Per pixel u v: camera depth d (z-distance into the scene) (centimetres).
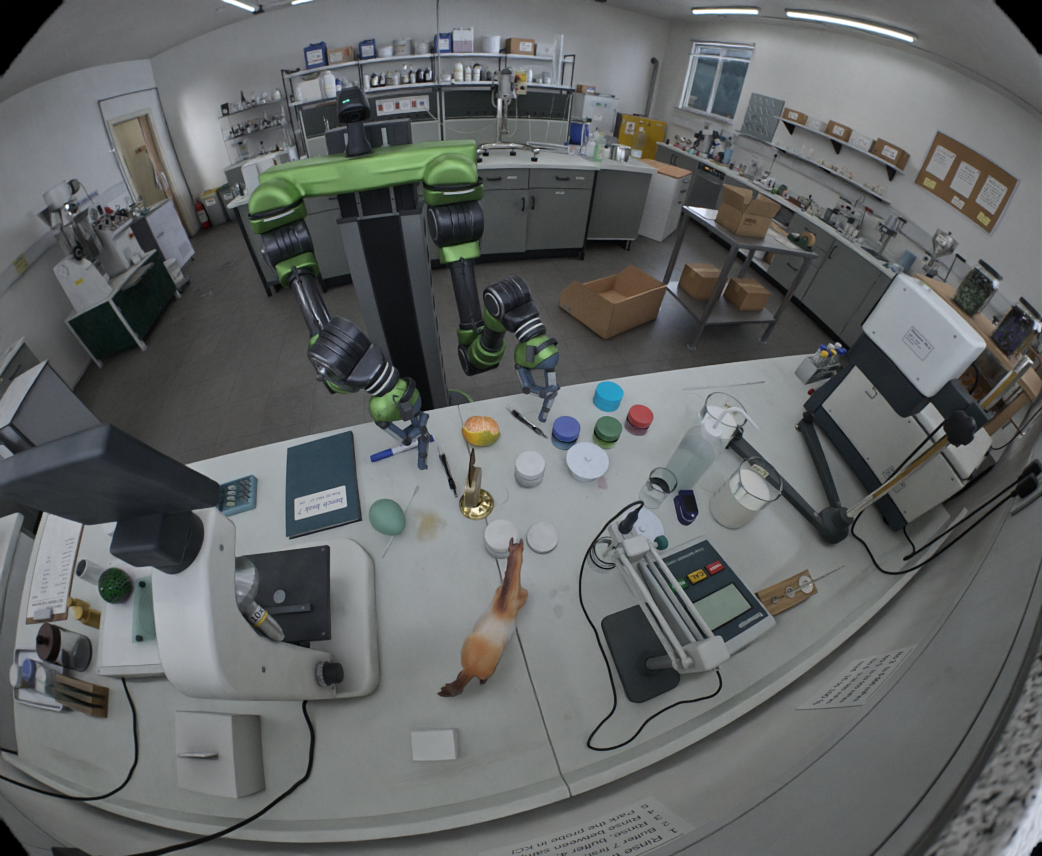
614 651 49.1
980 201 128.3
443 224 73.3
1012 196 96.4
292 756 36.7
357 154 62.1
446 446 71.6
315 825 29.2
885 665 30.3
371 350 51.4
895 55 122.6
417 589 54.6
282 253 69.6
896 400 41.8
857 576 57.8
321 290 268.7
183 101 252.9
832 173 260.5
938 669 16.1
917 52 97.5
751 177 321.4
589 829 26.7
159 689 37.0
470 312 90.4
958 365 31.0
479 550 59.4
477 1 291.8
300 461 65.4
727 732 40.1
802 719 31.5
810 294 289.1
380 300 107.2
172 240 278.0
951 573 40.5
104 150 170.5
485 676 38.9
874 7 78.1
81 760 22.5
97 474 12.2
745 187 317.8
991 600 17.4
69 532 48.0
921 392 37.3
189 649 20.0
